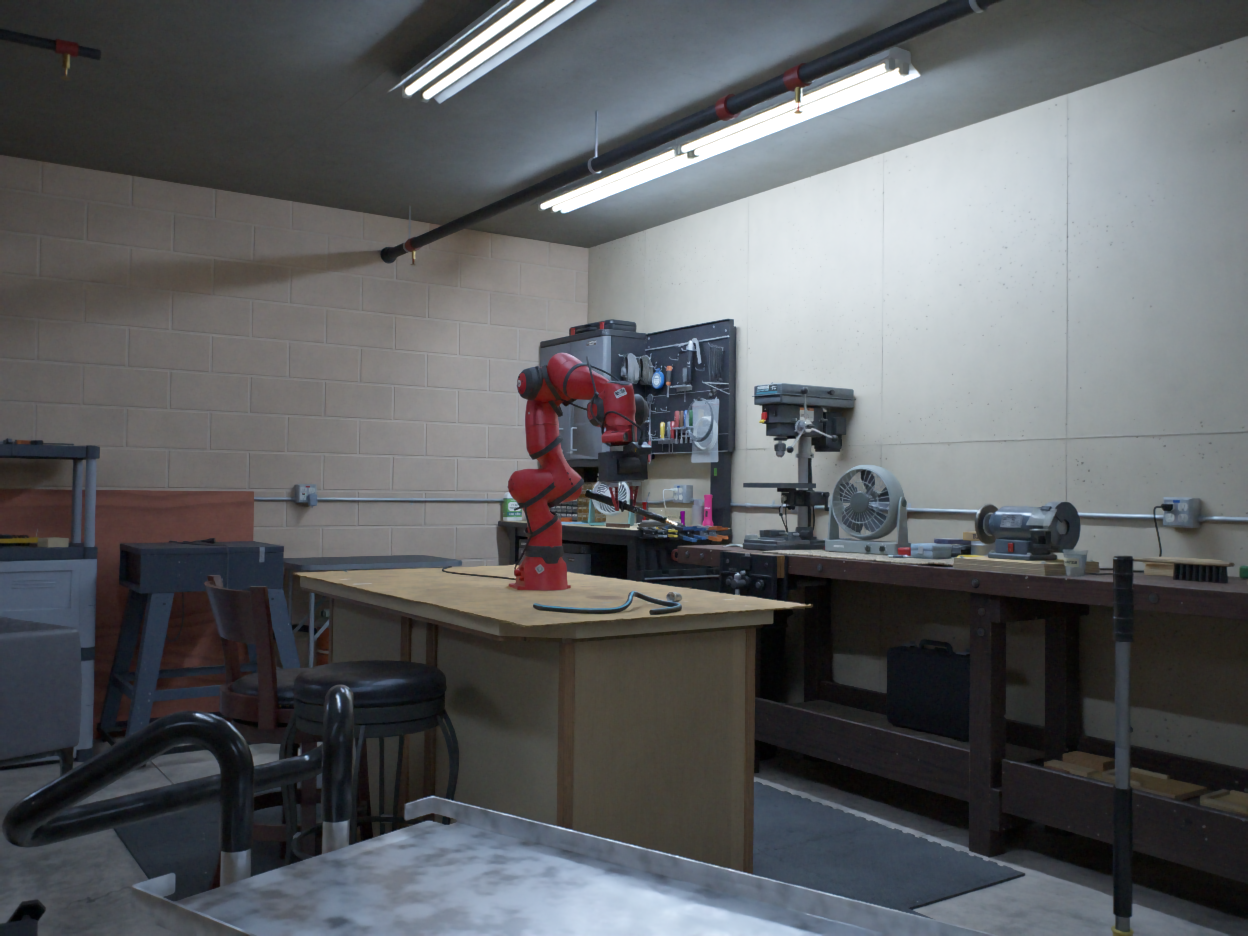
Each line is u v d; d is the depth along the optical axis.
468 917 0.889
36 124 4.804
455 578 3.936
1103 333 4.131
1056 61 3.961
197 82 4.277
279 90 4.352
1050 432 4.306
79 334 5.437
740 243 5.879
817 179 5.408
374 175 5.525
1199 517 3.795
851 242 5.210
